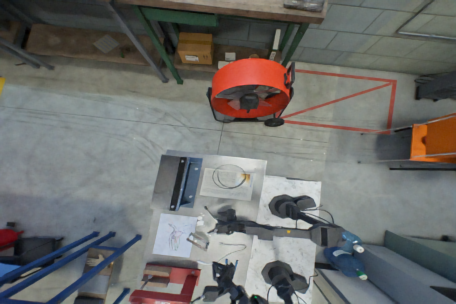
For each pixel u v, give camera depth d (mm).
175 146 1672
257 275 972
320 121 1695
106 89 1711
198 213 843
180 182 737
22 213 1622
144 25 1016
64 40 1515
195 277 799
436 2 1050
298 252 981
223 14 891
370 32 1310
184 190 841
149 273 775
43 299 1568
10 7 1458
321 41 1450
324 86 1720
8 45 1384
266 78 957
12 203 1628
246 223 636
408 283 1103
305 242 986
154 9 906
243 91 1188
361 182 1653
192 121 1691
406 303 1093
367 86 1722
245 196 850
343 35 1365
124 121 1688
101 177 1649
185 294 689
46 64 1661
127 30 1072
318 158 1668
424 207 1638
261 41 1525
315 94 1714
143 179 1648
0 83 1706
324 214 1630
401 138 1685
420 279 1075
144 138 1677
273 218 995
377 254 1384
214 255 829
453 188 1651
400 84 1724
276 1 818
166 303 648
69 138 1675
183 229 837
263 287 967
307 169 1660
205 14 902
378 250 1459
